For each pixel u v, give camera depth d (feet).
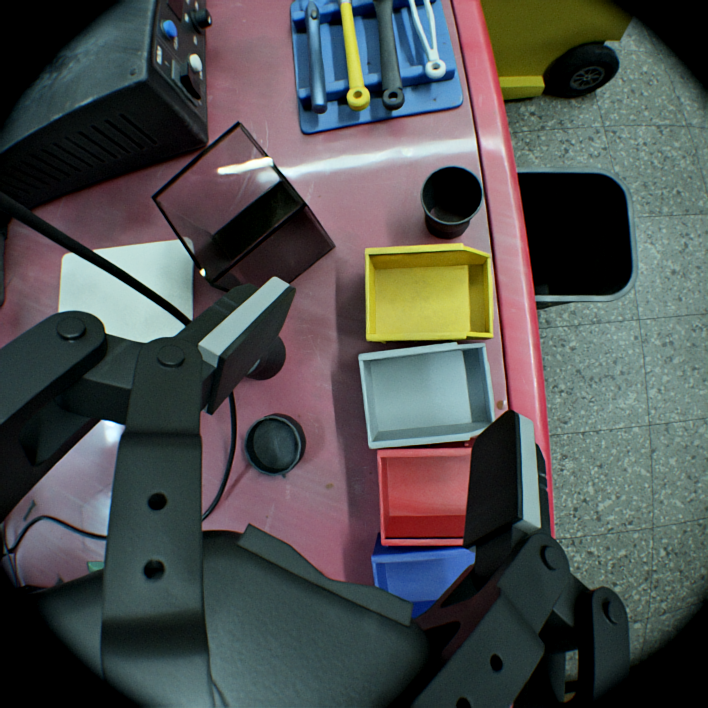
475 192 0.809
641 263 3.265
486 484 0.328
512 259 0.889
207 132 0.979
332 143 0.968
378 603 0.188
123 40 0.727
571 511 3.241
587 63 2.893
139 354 0.223
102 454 1.016
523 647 0.176
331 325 0.942
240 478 0.954
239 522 0.948
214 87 1.030
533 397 0.866
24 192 0.980
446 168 0.794
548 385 3.332
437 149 0.928
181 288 0.995
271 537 0.190
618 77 3.365
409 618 0.188
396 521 0.851
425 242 0.920
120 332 1.016
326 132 0.972
